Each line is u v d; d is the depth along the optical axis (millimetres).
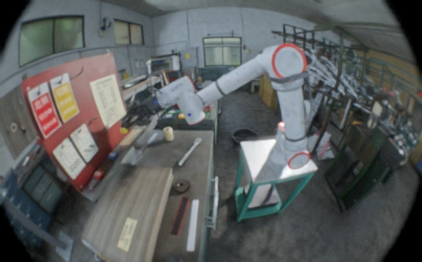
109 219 258
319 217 762
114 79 448
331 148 1593
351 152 847
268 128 2318
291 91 335
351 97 751
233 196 1225
